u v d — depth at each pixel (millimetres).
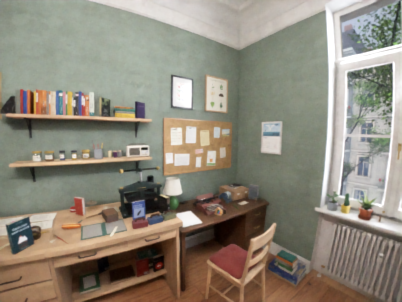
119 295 1539
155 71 1966
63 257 1014
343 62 1642
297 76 1903
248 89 2534
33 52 1335
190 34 2166
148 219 1387
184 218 1792
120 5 1673
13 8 1210
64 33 1449
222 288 1681
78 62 1544
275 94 2163
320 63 1677
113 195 1822
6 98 1262
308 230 1838
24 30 1275
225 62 2513
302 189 1907
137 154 1802
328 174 1779
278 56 2087
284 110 2071
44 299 947
